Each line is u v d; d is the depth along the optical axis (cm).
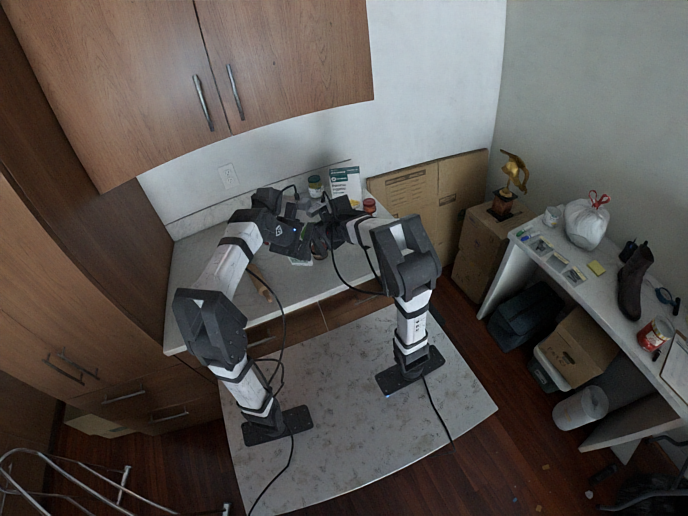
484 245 143.7
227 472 109.3
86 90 41.8
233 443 56.7
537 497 80.9
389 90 111.7
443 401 60.8
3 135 24.7
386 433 57.0
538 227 112.2
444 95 123.4
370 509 93.9
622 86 65.9
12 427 75.1
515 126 134.8
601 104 79.2
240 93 63.3
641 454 74.2
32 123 32.6
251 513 43.2
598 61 70.2
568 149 107.3
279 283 88.0
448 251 194.6
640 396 71.6
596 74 74.3
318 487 48.4
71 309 49.1
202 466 110.7
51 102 37.8
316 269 90.8
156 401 91.3
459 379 64.4
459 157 151.0
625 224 88.9
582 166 103.1
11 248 32.4
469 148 155.0
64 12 27.4
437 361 68.4
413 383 65.8
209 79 57.0
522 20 92.5
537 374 124.1
